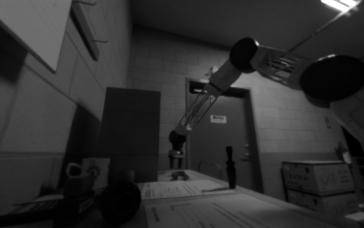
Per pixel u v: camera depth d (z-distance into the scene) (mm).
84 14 597
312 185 1811
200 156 2112
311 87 426
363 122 348
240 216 257
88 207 271
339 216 1732
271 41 2547
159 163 1761
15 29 234
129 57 2005
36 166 385
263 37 2458
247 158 2342
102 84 899
